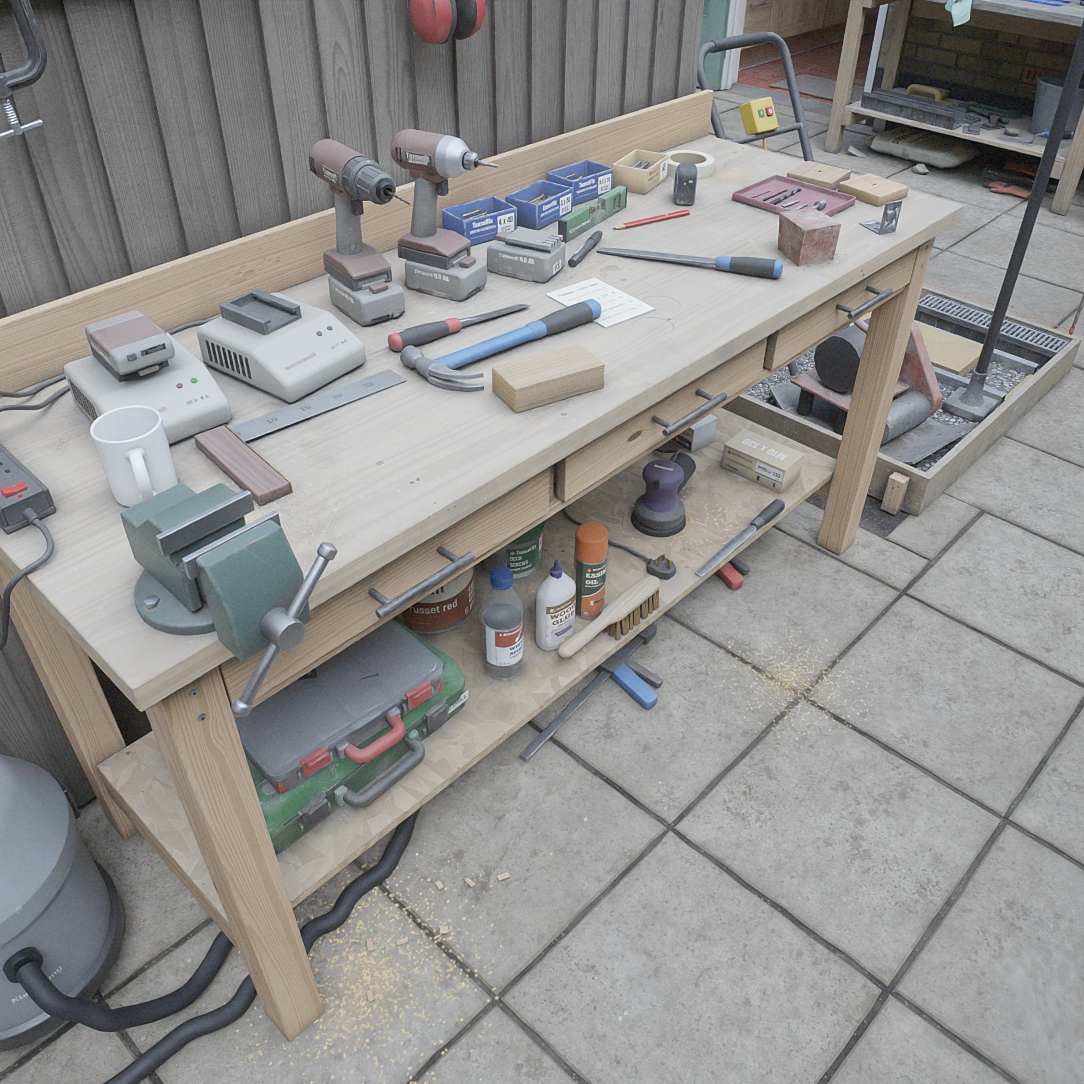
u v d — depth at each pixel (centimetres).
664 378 136.8
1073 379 313.5
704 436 239.8
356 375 137.1
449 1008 155.4
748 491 227.3
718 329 148.3
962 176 467.8
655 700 203.9
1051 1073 146.8
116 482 110.5
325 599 105.6
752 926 166.5
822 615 226.9
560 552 209.9
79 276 136.9
